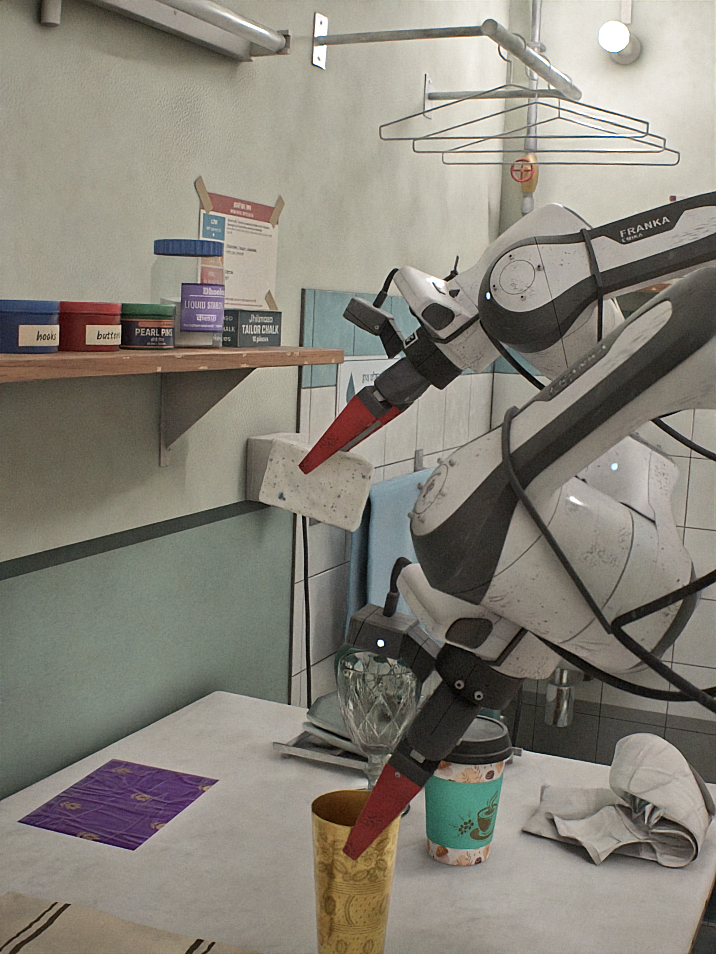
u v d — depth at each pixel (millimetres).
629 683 706
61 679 1296
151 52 1325
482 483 649
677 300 585
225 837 1142
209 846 1119
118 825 1152
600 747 2610
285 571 1787
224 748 1383
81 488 1300
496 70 2463
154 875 1051
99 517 1337
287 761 1353
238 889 1035
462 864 1103
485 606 691
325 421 1848
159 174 1372
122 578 1390
